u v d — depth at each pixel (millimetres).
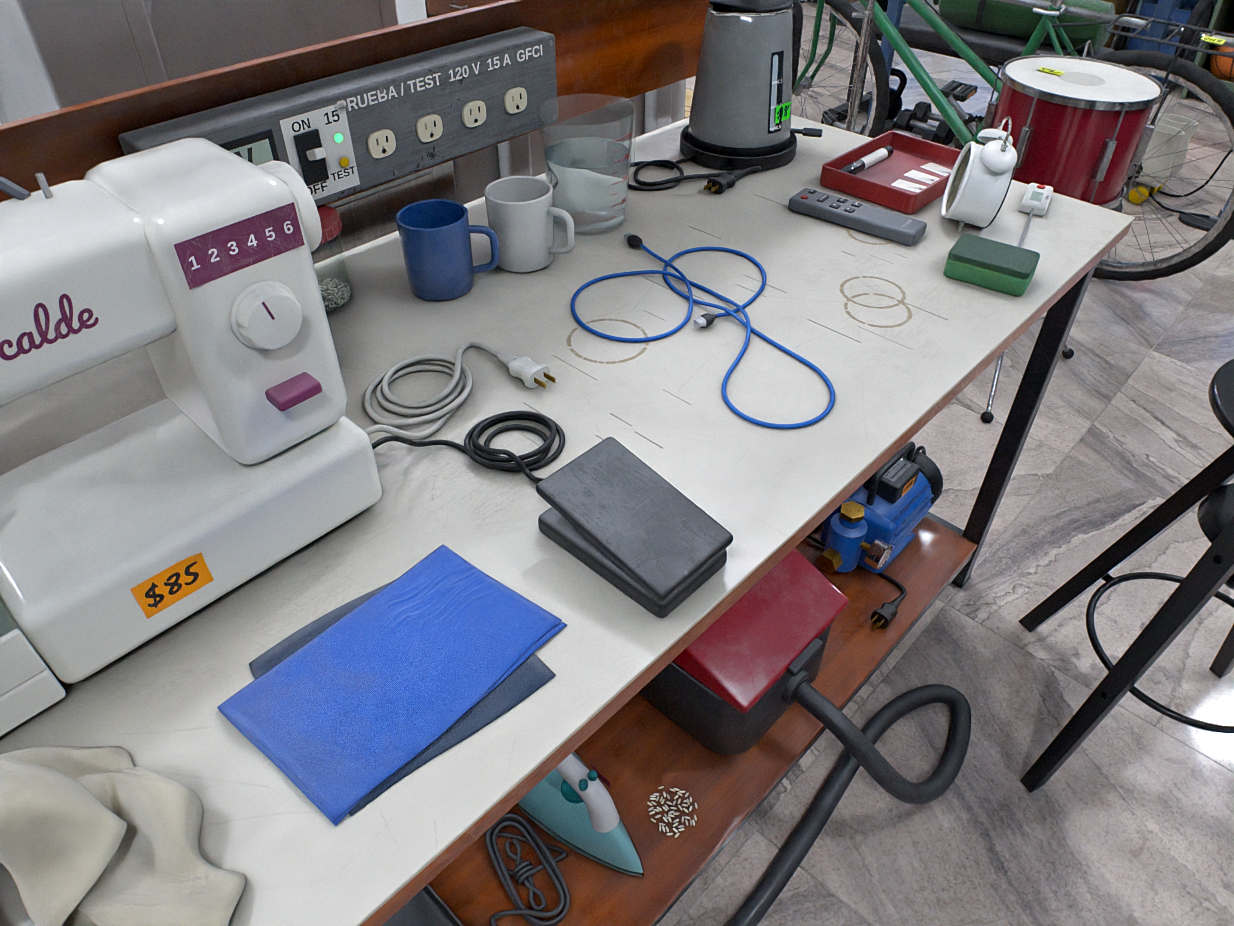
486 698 566
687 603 630
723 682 1076
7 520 576
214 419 581
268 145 835
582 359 873
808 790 1304
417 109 943
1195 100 3839
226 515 588
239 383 563
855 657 1342
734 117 1207
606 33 1176
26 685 530
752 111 1200
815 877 1202
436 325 924
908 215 1134
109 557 550
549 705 564
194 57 941
